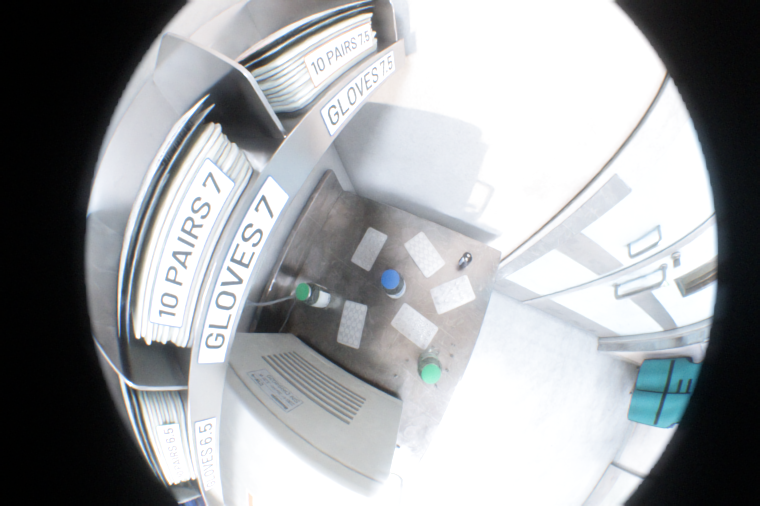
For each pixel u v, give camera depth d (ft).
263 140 0.328
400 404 1.128
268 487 0.303
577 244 1.543
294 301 1.482
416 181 1.560
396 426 0.828
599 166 0.574
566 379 3.314
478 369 3.767
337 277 1.561
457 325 1.376
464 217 1.709
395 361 1.338
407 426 1.176
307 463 0.366
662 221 0.492
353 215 1.716
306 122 0.319
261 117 0.264
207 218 0.220
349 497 0.319
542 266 2.325
